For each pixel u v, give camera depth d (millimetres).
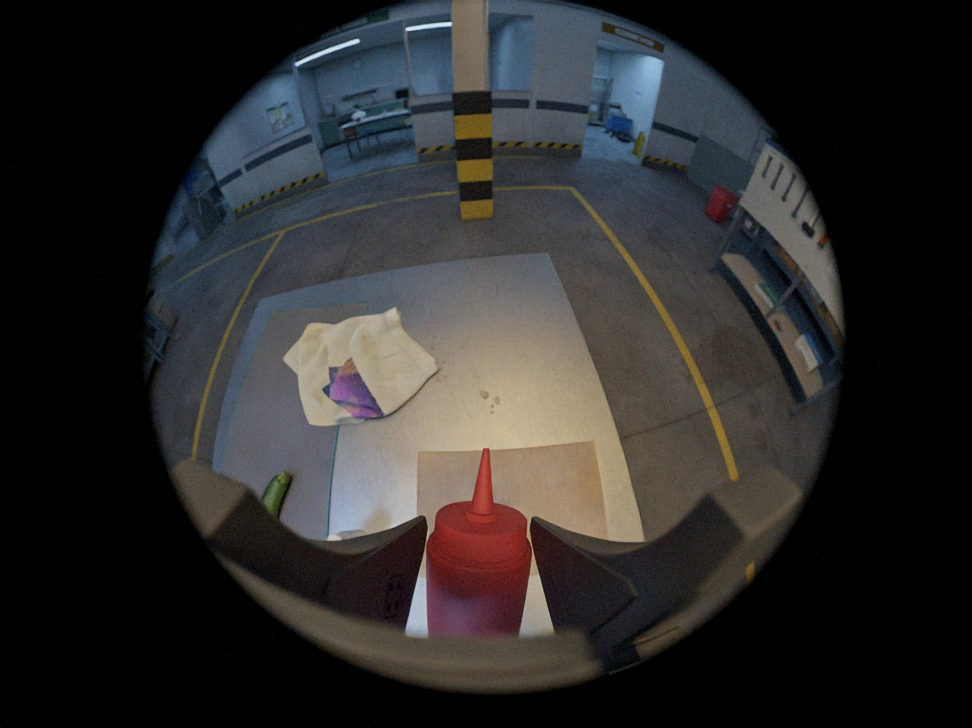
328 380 463
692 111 2711
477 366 498
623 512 343
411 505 357
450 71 4591
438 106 2799
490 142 1770
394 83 4569
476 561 87
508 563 88
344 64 3622
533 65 2381
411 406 452
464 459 398
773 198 1046
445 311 574
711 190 3414
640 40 1774
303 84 3283
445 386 475
